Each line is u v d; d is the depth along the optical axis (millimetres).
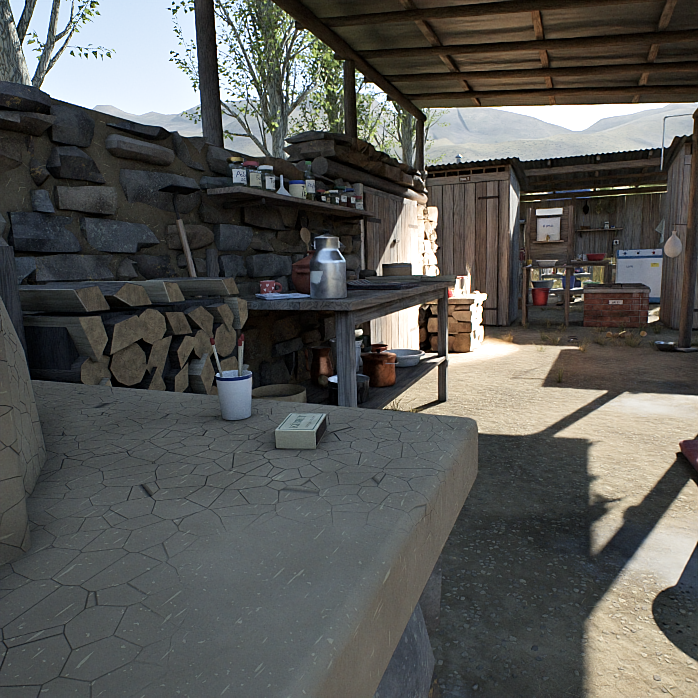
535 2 3143
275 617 291
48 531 394
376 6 3581
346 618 292
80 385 883
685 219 6357
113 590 319
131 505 433
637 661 1285
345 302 1988
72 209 1744
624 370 4441
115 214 1919
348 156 3759
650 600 1508
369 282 2964
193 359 1678
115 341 1328
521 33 3823
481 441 2845
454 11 3324
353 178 3841
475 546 1817
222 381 647
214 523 398
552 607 1491
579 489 2230
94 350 1276
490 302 7374
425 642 543
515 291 8064
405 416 653
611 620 1431
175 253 2210
